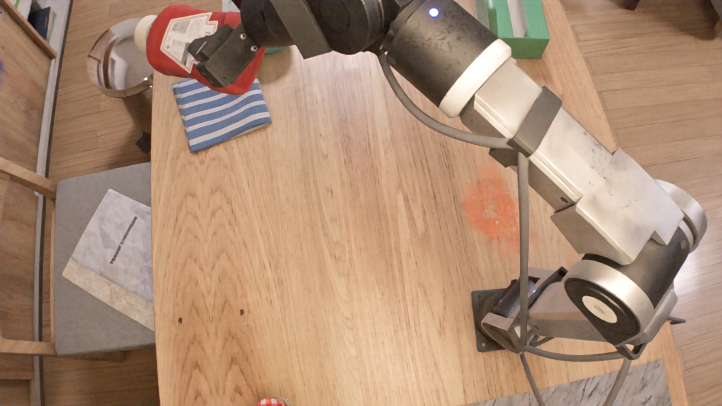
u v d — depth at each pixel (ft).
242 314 2.280
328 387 2.168
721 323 4.385
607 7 5.655
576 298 1.002
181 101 2.634
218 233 2.410
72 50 5.607
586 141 0.896
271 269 2.348
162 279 2.339
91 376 4.350
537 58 2.705
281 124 2.599
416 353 2.210
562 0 5.685
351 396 2.153
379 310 2.277
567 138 0.893
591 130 2.559
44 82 5.080
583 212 0.863
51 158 5.118
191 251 2.383
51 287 3.326
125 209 3.365
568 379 2.151
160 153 2.561
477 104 0.901
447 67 0.880
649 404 2.093
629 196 0.874
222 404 2.147
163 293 2.316
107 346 3.080
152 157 2.554
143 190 3.422
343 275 2.333
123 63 3.884
